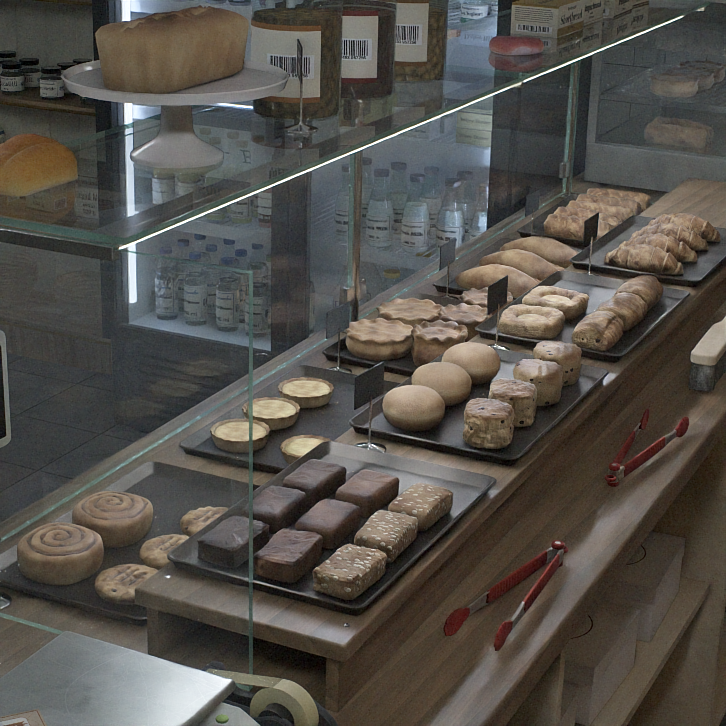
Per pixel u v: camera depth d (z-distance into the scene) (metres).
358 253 2.685
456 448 2.011
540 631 1.779
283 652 1.722
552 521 2.046
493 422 2.017
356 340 2.581
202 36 1.770
